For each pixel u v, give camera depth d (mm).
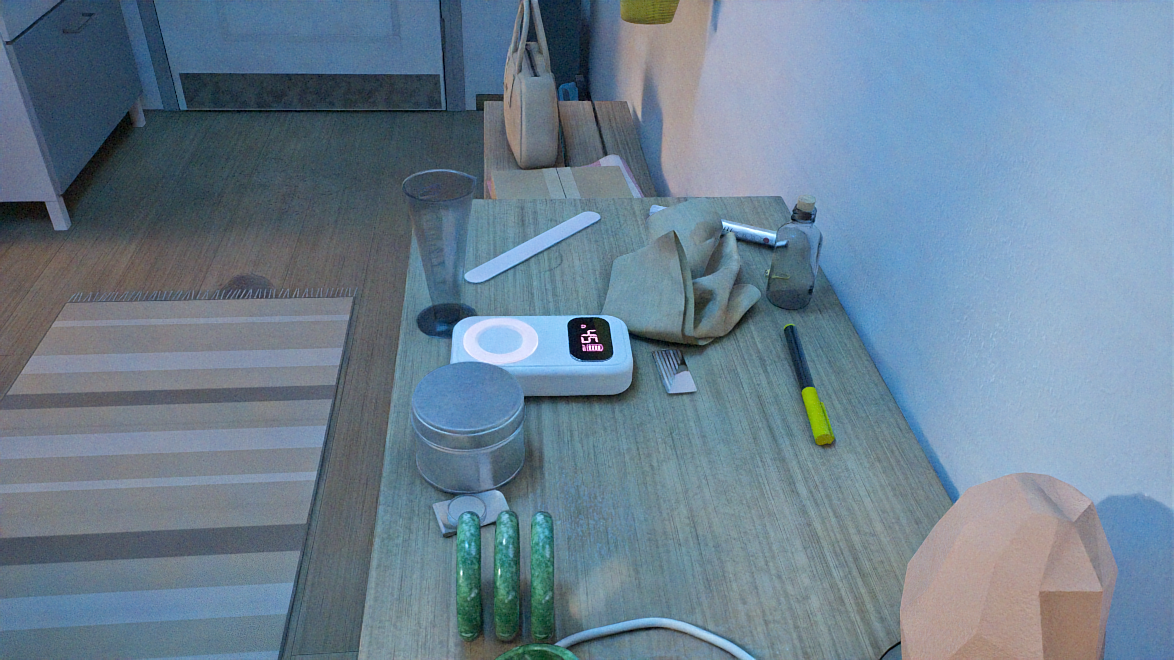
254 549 1587
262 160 2806
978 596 406
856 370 745
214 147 2867
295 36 2954
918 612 441
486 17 3000
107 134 2653
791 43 986
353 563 1574
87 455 1758
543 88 1709
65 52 2413
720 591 562
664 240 765
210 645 1433
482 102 3151
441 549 581
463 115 3136
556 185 1471
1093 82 494
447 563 572
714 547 589
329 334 2094
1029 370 558
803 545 593
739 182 1208
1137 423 466
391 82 3070
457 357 693
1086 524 394
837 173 861
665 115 1721
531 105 1720
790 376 735
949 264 653
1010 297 577
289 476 1729
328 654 1431
